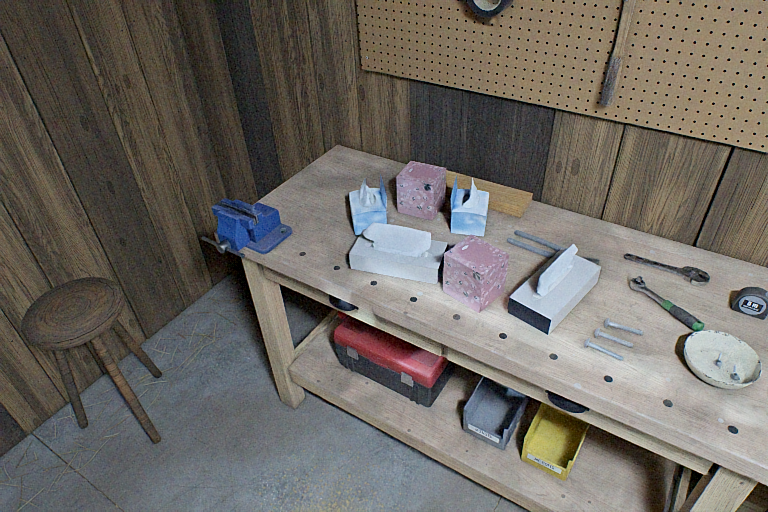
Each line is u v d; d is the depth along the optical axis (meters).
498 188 1.657
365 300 1.373
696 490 1.231
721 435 1.029
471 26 1.441
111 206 2.098
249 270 1.709
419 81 1.656
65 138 1.862
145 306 2.400
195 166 2.394
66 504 1.880
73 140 1.888
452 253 1.292
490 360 1.235
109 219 2.109
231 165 2.449
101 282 1.881
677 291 1.335
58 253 1.977
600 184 1.520
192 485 1.919
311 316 2.545
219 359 2.365
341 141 1.985
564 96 1.410
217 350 2.406
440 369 1.783
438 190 1.582
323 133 2.022
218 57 2.090
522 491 1.606
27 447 2.061
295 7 1.752
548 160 1.567
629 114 1.345
